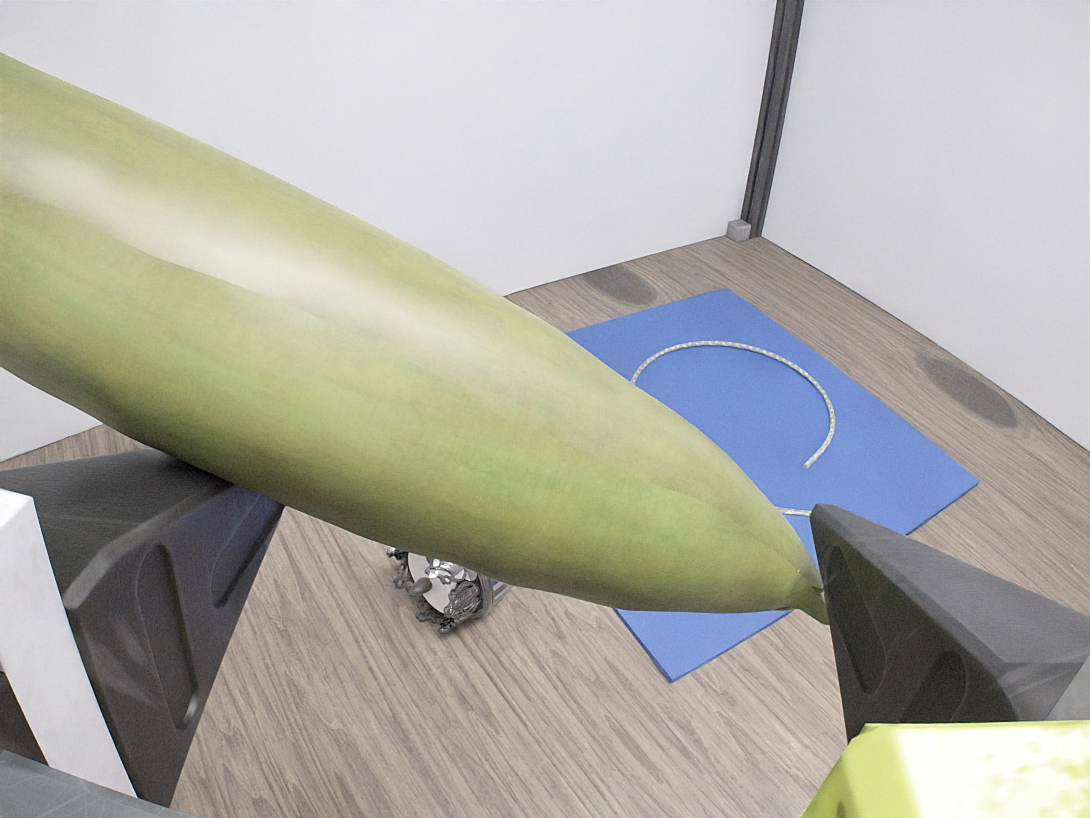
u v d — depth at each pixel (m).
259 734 0.319
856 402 0.538
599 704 0.345
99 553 0.053
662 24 0.563
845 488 0.464
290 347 0.067
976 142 0.516
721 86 0.639
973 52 0.485
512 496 0.076
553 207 0.616
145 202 0.063
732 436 0.501
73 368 0.063
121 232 0.062
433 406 0.072
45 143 0.059
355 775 0.308
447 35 0.473
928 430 0.522
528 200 0.597
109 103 0.068
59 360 0.062
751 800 0.304
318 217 0.074
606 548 0.082
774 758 0.321
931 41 0.514
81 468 0.071
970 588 0.073
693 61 0.604
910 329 0.637
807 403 0.534
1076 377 0.502
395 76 0.471
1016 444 0.513
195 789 0.291
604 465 0.080
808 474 0.474
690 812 0.300
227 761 0.305
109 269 0.060
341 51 0.439
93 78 0.356
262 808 0.289
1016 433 0.524
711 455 0.091
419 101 0.492
